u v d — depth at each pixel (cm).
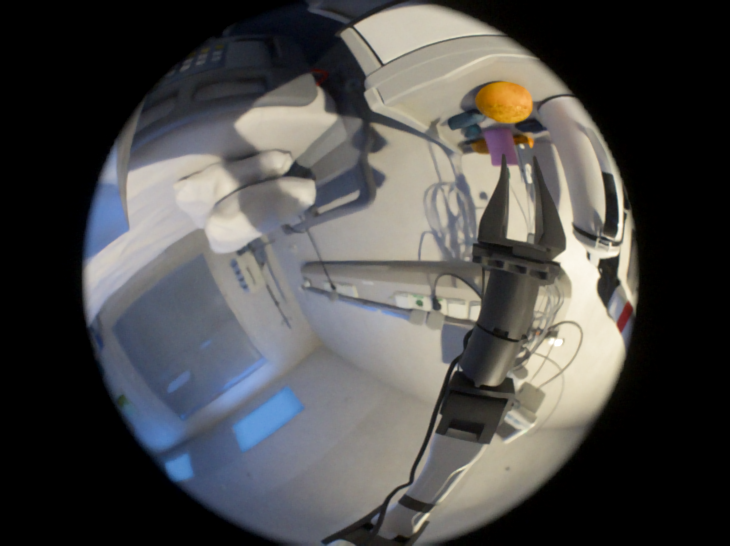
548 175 22.6
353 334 158.3
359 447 106.1
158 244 41.7
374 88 8.9
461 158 41.5
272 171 43.9
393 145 54.2
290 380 207.8
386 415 133.6
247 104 17.8
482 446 7.8
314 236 122.5
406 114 12.3
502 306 11.0
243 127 24.1
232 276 171.9
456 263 61.9
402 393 152.5
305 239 134.0
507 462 35.6
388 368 146.5
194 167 25.2
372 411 142.2
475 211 47.6
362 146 44.8
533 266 7.8
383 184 66.9
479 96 7.5
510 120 7.9
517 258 8.8
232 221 34.1
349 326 155.2
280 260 204.7
